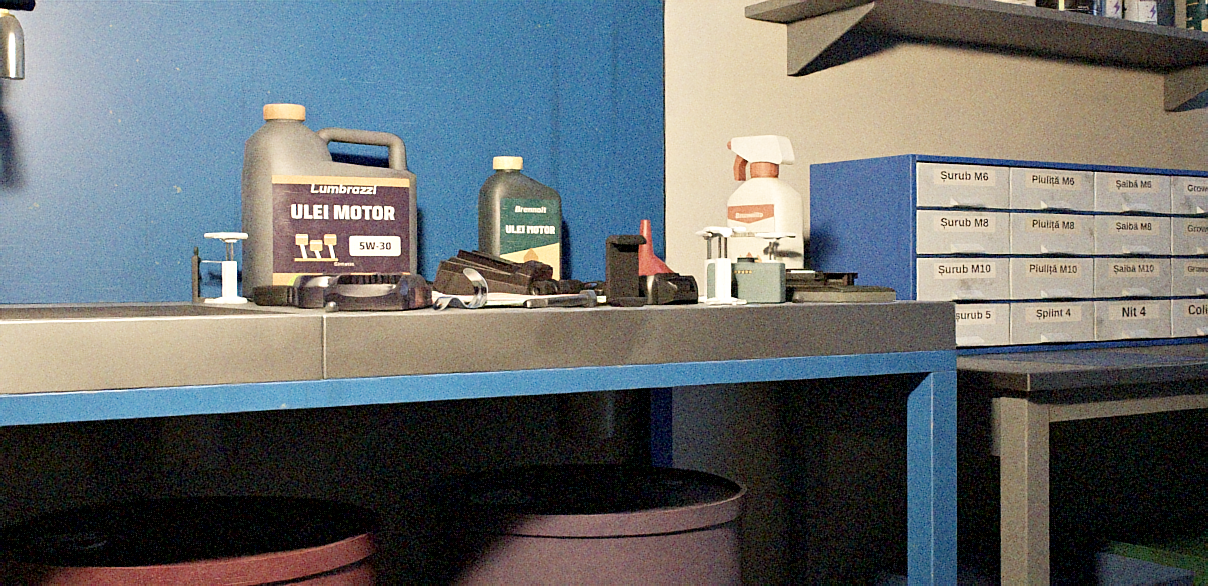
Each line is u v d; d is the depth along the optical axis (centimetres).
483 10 186.0
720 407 211.7
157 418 136.5
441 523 155.4
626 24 198.3
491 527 147.5
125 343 104.4
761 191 167.2
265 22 169.9
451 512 151.9
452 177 183.7
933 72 235.3
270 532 141.4
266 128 159.4
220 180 167.1
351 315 114.2
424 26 181.3
